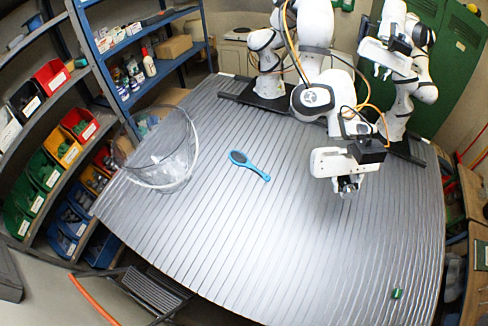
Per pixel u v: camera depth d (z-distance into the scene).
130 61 1.168
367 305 0.475
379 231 0.634
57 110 0.875
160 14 0.965
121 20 1.036
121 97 1.007
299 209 0.730
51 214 0.969
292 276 0.584
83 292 0.485
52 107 0.830
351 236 0.633
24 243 0.495
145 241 0.663
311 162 0.486
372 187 0.752
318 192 0.753
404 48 0.339
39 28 0.341
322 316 0.484
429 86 0.536
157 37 1.330
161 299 0.823
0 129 0.423
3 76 0.405
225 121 1.031
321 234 0.652
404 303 0.428
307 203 0.729
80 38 0.557
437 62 0.756
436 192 0.678
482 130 0.897
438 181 0.711
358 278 0.535
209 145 0.924
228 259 0.625
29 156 0.741
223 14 1.710
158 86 1.744
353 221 0.678
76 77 0.636
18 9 0.280
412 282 0.469
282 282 0.565
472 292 0.333
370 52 0.473
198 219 0.718
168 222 0.710
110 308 0.756
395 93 1.151
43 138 0.825
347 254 0.595
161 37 1.376
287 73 1.405
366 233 0.632
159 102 1.650
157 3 1.239
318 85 0.426
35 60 0.582
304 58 0.518
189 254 0.647
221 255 0.633
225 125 0.996
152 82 1.131
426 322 0.335
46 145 0.739
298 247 0.633
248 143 0.918
